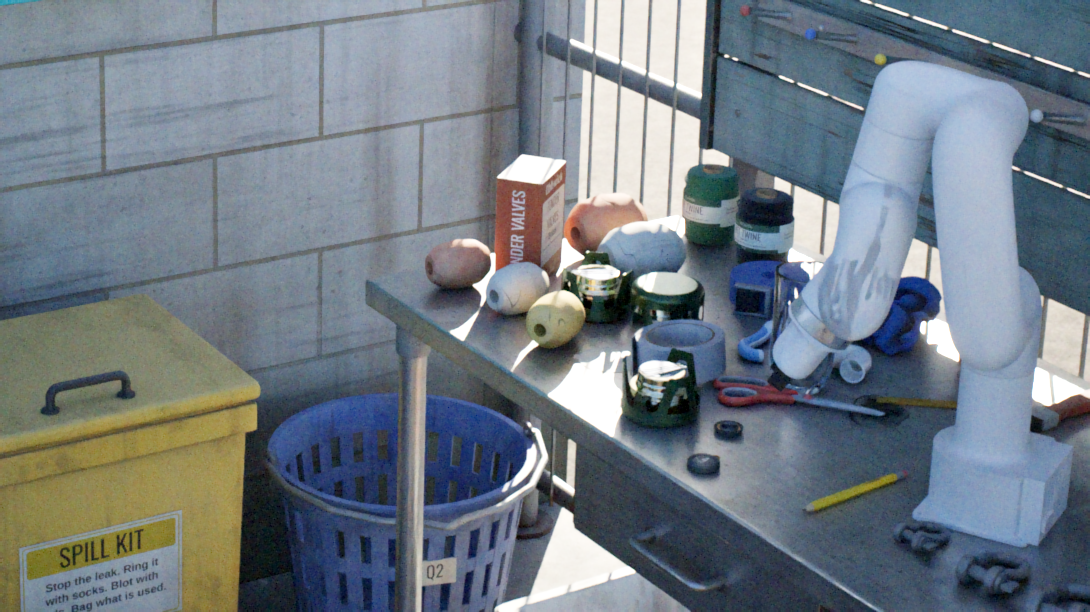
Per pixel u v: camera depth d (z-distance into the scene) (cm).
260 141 388.2
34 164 367.3
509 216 309.2
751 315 301.4
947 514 244.1
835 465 258.6
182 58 376.9
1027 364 240.2
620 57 381.8
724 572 253.5
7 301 370.2
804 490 252.4
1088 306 282.8
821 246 342.2
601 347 291.0
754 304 300.9
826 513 247.1
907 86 237.9
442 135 407.3
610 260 307.0
